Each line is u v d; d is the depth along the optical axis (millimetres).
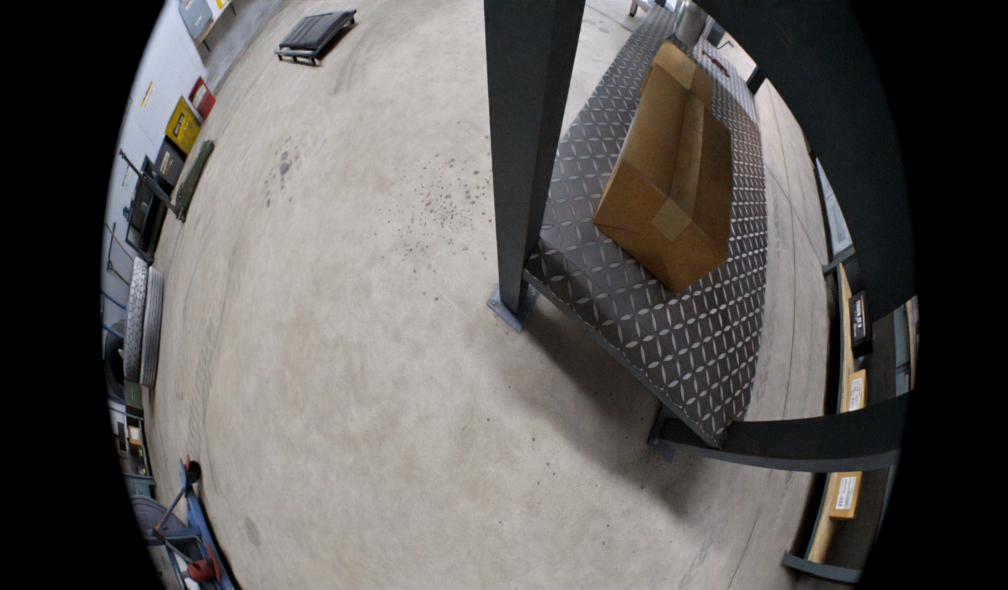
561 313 748
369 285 757
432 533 598
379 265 773
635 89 586
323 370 690
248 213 836
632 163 325
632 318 439
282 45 1100
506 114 212
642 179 327
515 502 628
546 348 725
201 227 837
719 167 339
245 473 561
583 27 1116
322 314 732
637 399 693
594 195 495
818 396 649
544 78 160
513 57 161
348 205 825
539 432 673
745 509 574
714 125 367
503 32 148
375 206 822
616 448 661
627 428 674
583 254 465
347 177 855
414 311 742
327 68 1064
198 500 425
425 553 581
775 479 584
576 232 474
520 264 450
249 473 565
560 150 518
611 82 586
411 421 671
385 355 710
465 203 824
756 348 426
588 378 707
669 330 435
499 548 594
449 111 923
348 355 706
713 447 414
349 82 1005
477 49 1029
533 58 152
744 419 389
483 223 808
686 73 506
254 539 488
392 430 662
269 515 539
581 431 674
